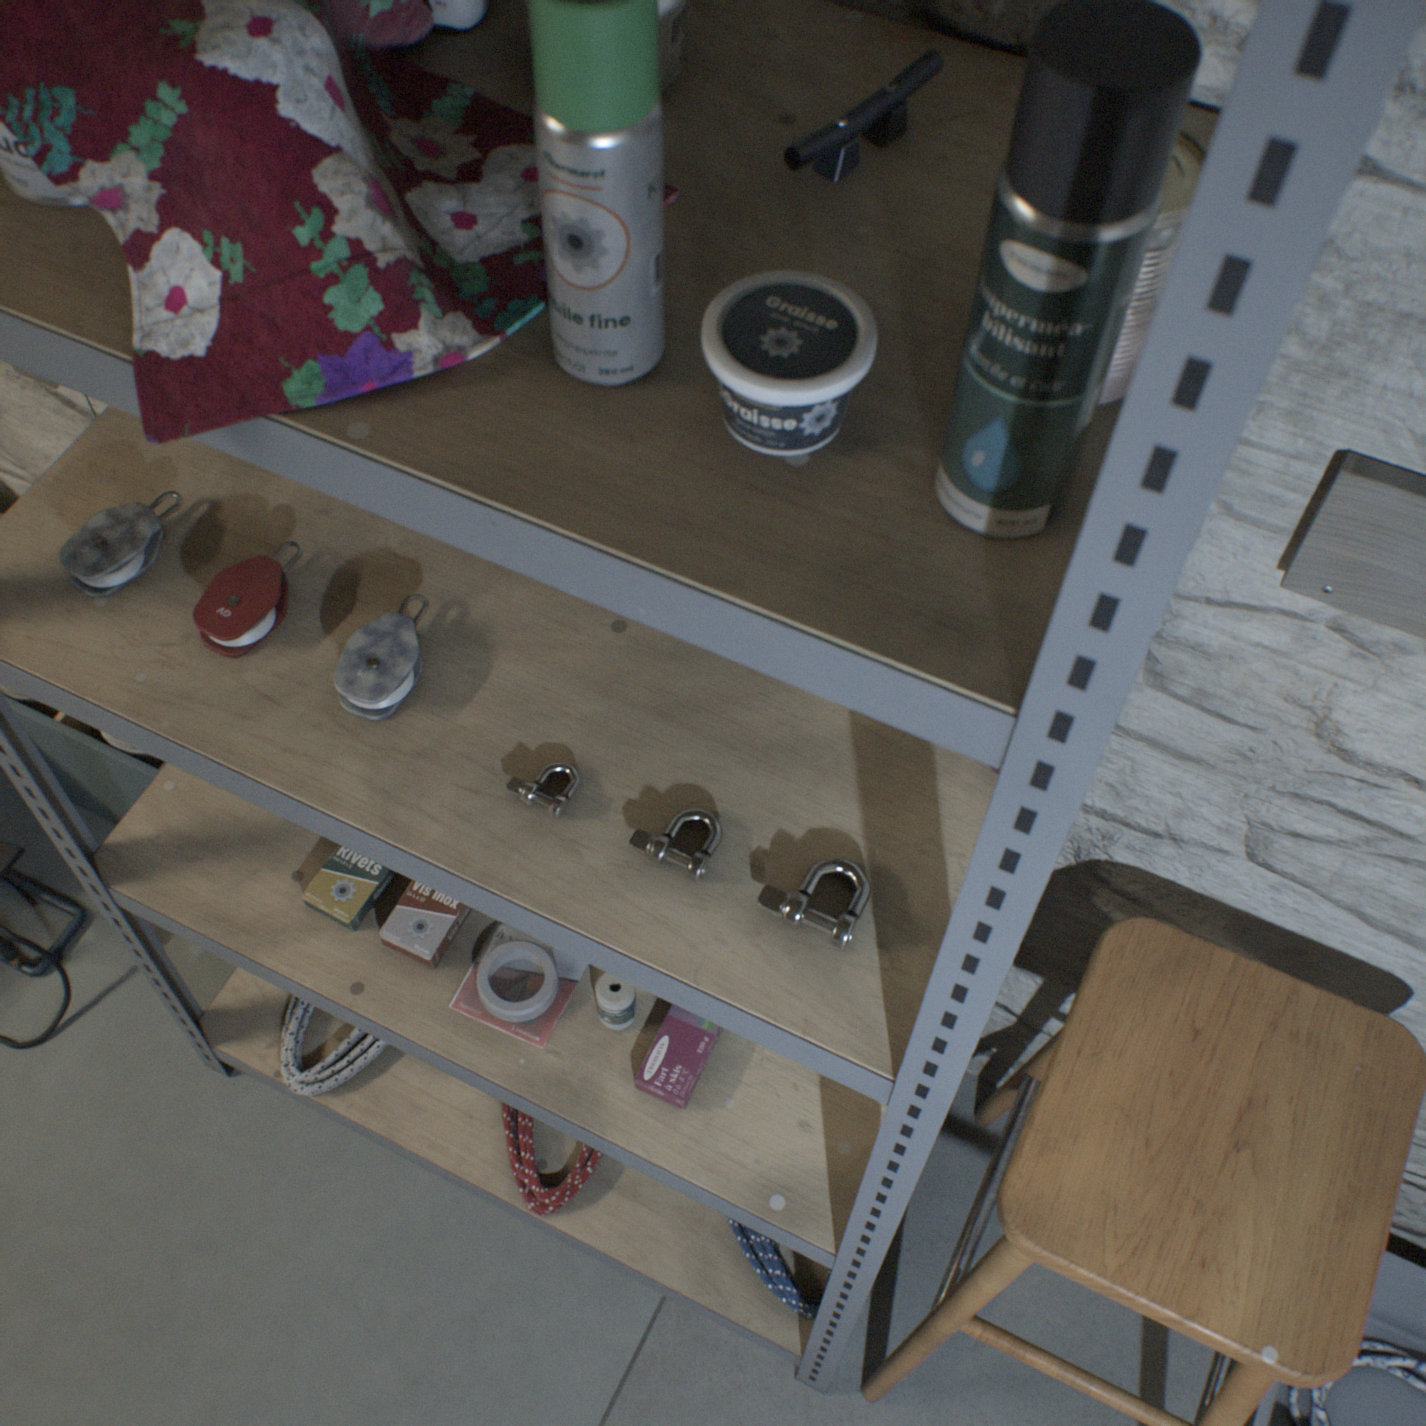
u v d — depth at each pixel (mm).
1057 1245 1250
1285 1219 1261
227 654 1194
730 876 1094
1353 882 1349
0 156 820
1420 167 849
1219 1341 1214
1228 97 405
